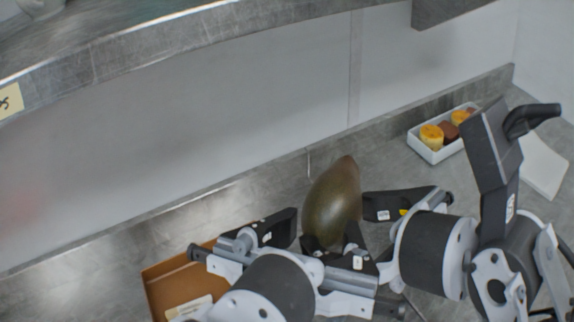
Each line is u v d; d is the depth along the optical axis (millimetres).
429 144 884
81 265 657
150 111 638
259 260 255
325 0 392
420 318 592
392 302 252
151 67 607
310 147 840
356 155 913
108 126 607
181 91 653
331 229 360
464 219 271
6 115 270
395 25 837
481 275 235
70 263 642
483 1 647
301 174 848
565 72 979
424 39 904
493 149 212
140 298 636
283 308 218
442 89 1024
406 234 296
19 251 595
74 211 632
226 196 769
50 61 278
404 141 952
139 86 609
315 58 766
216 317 226
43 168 569
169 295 639
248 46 683
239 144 761
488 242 237
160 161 687
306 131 834
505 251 219
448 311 588
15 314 585
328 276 271
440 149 899
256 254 294
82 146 595
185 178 730
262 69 717
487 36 1045
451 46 970
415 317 588
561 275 213
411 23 852
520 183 808
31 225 592
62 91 294
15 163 535
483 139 216
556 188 779
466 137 226
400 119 944
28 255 609
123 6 362
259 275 235
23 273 593
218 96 694
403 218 314
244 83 710
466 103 1025
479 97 1109
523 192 784
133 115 624
